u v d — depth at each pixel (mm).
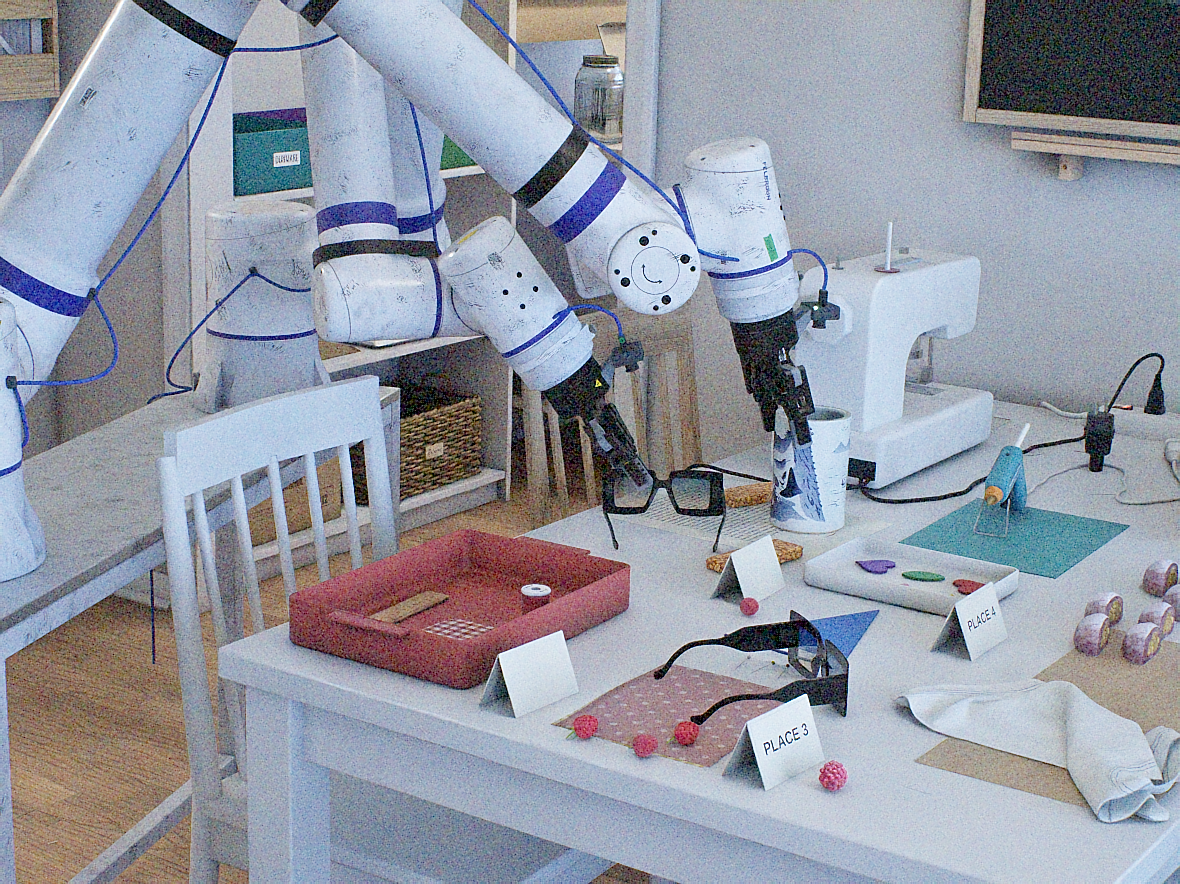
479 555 2266
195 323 4203
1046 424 3042
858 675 2001
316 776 2060
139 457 2668
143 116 2236
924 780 1759
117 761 3589
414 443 5168
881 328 2621
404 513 4965
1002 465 2480
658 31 3437
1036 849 1631
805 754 1777
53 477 2563
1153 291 3041
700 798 1720
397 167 2826
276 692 1986
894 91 3219
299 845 2055
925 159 3211
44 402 4447
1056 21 3029
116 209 2279
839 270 2649
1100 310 3094
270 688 1990
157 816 3060
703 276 3482
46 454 2669
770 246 2337
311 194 4471
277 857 2058
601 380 2452
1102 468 2783
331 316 2448
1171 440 2848
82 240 2271
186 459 2312
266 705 2026
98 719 3772
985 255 3183
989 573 2288
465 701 1907
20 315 2262
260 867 2076
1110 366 3101
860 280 2613
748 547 2219
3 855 2099
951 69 3158
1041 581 2306
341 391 2545
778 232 2343
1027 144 3036
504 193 5076
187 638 2324
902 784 1749
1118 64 2988
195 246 4167
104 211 2268
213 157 4168
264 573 4583
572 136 2164
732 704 1916
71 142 2237
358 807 2352
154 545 2369
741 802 1705
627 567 2150
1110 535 2483
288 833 2043
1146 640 2040
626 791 1764
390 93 2761
